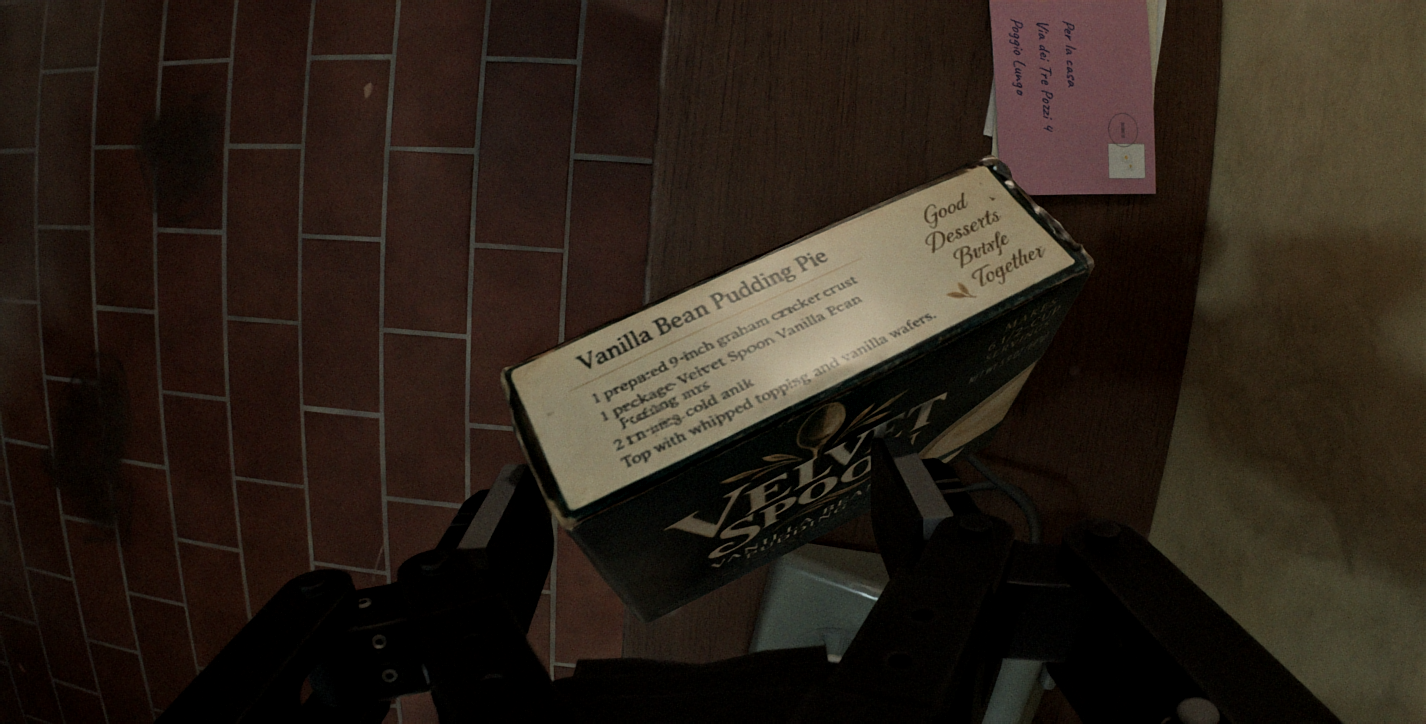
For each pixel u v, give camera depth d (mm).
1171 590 92
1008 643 111
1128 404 511
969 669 92
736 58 470
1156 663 83
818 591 483
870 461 167
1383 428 322
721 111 476
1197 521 481
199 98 1233
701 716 83
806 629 489
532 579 145
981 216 152
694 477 133
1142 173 477
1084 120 471
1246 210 449
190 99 1233
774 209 488
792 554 497
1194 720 70
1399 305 315
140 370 1328
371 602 115
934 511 124
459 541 135
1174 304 498
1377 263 332
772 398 134
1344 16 346
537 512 154
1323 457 366
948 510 123
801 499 166
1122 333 502
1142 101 468
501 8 1212
